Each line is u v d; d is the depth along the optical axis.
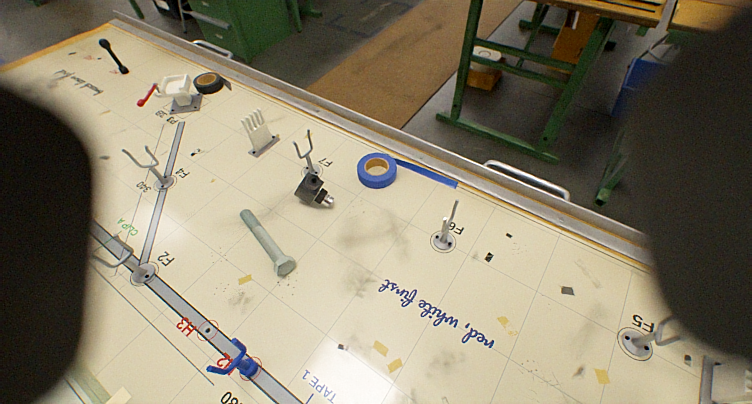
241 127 0.631
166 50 0.817
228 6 2.248
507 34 2.766
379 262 0.452
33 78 0.755
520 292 0.421
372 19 2.994
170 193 0.536
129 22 0.904
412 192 0.524
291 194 0.528
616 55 2.528
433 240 0.467
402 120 2.122
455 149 1.957
